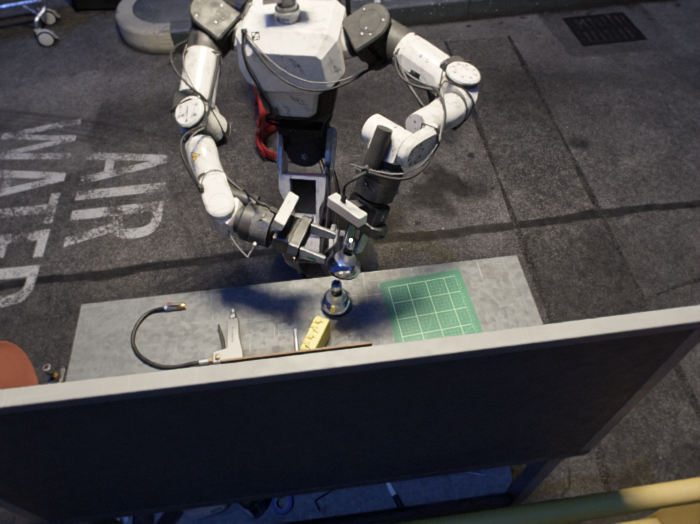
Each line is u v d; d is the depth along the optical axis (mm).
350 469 1067
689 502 1099
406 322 1376
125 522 1890
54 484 934
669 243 2597
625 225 2670
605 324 735
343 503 1645
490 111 3219
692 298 2407
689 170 2892
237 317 1399
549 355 760
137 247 2654
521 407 911
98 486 969
